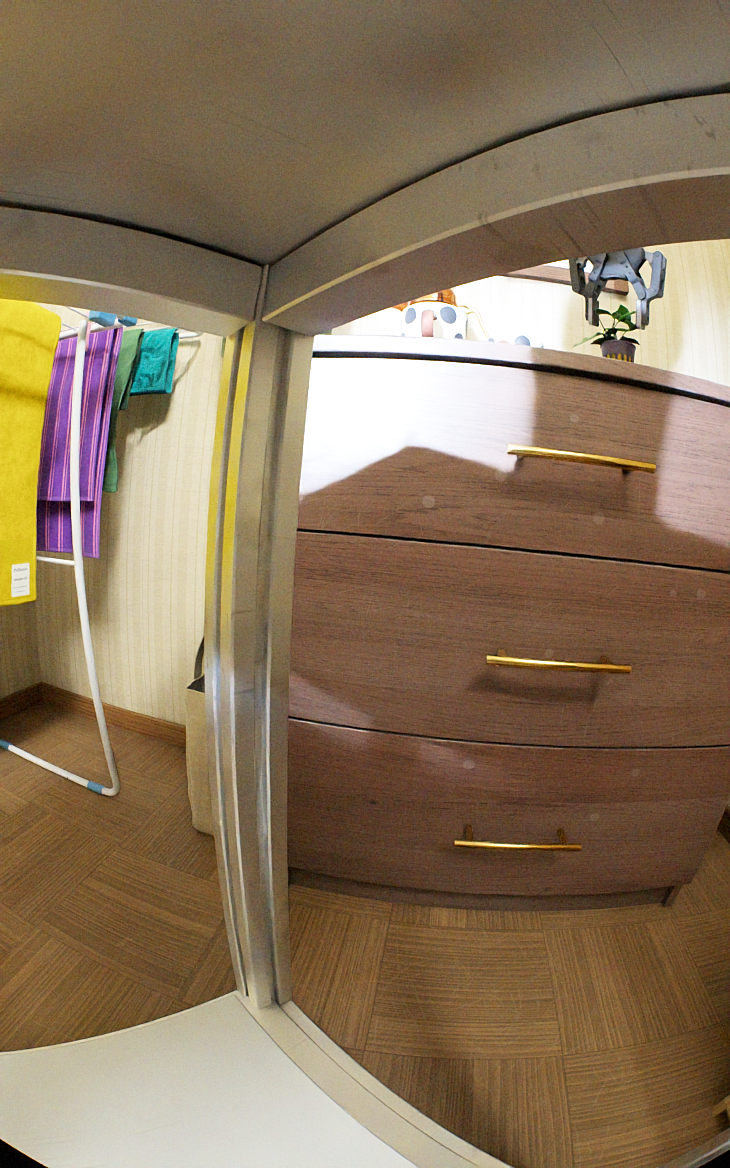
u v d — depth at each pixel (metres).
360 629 0.540
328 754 0.562
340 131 0.116
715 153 0.064
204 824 0.711
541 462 0.492
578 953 0.473
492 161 0.116
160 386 0.863
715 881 0.560
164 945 0.450
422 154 0.127
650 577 0.484
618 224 0.106
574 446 0.484
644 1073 0.234
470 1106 0.243
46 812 0.657
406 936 0.535
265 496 0.254
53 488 0.724
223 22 0.060
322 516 0.534
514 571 0.508
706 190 0.075
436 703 0.535
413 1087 0.276
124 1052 0.148
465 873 0.552
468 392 0.497
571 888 0.532
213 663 0.263
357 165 0.137
